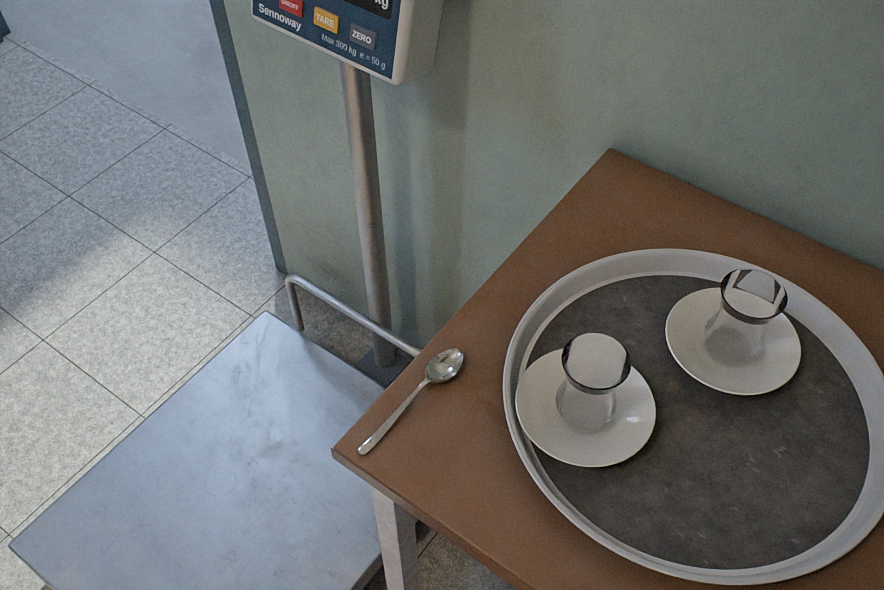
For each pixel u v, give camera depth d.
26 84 2.229
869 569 0.677
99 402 1.622
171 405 1.494
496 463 0.738
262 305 1.764
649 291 0.850
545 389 0.769
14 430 1.585
